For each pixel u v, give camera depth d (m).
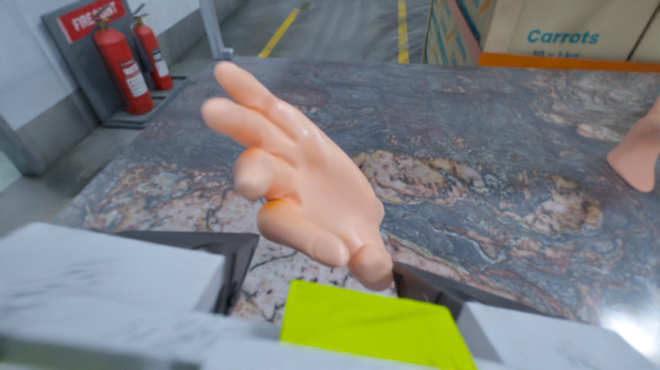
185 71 2.551
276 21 3.396
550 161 0.444
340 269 0.328
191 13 2.857
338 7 3.719
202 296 0.065
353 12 3.575
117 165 0.453
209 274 0.071
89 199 0.406
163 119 0.538
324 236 0.117
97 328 0.051
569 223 0.365
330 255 0.112
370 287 0.139
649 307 0.294
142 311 0.056
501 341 0.072
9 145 1.549
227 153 0.469
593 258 0.332
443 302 0.097
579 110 0.537
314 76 0.644
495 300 0.102
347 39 2.990
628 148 0.413
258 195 0.093
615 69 0.724
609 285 0.310
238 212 0.386
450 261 0.332
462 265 0.329
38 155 1.654
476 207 0.385
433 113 0.537
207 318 0.058
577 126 0.503
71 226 0.374
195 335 0.054
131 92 1.919
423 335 0.051
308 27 3.245
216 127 0.106
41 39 1.627
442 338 0.051
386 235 0.357
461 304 0.086
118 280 0.063
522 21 0.695
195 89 0.613
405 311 0.055
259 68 0.675
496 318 0.080
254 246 0.133
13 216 1.472
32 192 1.584
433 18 1.606
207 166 0.448
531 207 0.384
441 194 0.402
